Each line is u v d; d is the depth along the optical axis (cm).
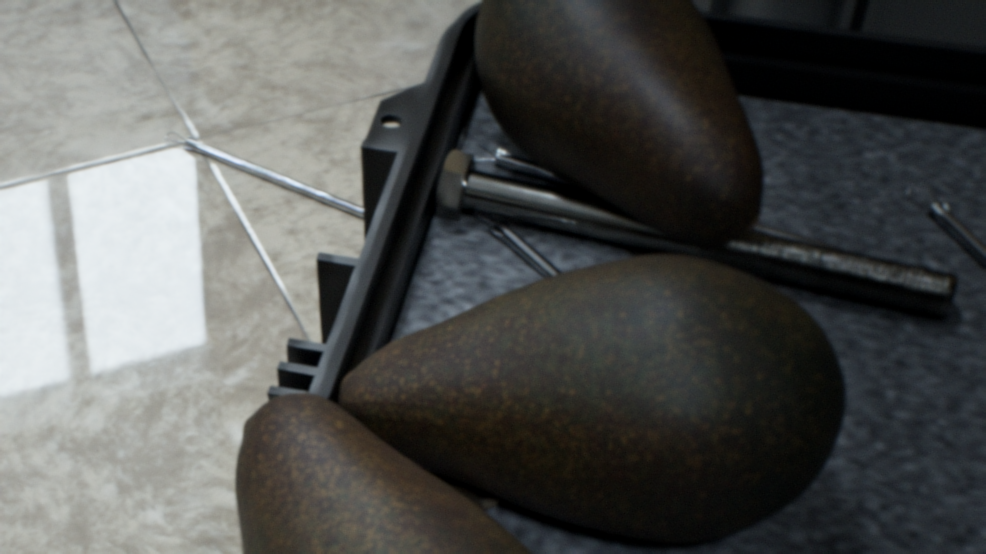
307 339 67.7
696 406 39.5
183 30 82.2
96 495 62.8
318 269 48.8
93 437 64.7
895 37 53.5
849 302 49.0
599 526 42.0
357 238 71.6
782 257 48.6
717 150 46.1
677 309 40.0
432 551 35.7
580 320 40.7
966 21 67.3
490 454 42.1
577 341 40.5
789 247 48.7
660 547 43.4
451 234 51.7
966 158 53.0
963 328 48.1
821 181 52.6
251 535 38.6
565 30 48.5
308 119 77.2
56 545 61.3
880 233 50.9
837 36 53.8
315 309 68.9
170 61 80.6
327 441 38.5
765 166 53.1
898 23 66.2
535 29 49.0
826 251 48.5
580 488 41.2
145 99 78.7
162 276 70.6
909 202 51.7
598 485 40.9
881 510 43.8
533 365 41.0
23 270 71.2
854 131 54.1
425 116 51.9
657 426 39.7
